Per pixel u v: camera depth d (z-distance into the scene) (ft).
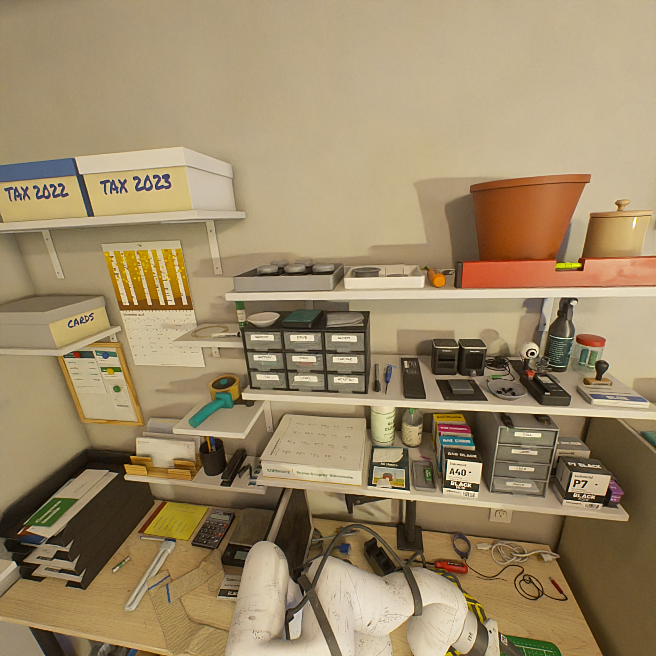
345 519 4.032
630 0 2.068
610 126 2.297
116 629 3.004
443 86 2.384
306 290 2.222
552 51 2.215
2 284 3.356
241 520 3.916
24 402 3.565
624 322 2.716
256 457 3.912
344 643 1.492
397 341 3.119
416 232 2.757
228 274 3.185
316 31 2.403
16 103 2.971
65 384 4.020
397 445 3.230
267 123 2.669
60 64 2.790
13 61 2.849
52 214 2.415
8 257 3.407
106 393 3.962
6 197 2.433
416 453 3.107
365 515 3.951
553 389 2.265
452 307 2.919
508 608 2.999
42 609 3.198
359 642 2.031
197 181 2.288
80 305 3.198
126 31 2.618
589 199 2.465
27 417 3.596
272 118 2.650
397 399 2.389
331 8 2.342
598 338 2.572
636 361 2.805
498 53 2.267
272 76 2.549
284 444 3.043
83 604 3.221
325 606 1.586
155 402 3.915
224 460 3.713
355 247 2.886
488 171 2.517
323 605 1.591
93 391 3.989
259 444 3.858
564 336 2.534
